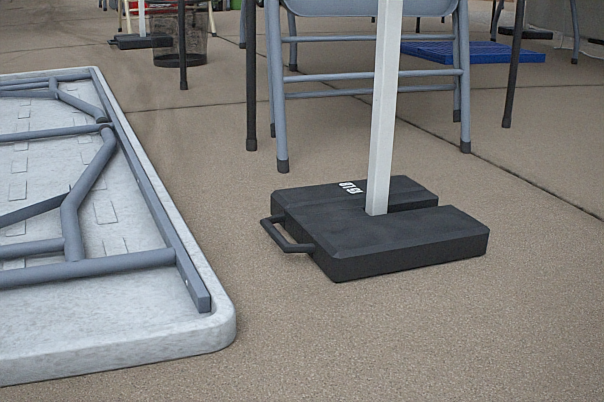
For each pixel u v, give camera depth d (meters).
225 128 1.582
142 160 1.212
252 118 1.371
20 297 0.768
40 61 2.633
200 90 2.006
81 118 1.591
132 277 0.826
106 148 1.261
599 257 0.934
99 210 1.028
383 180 0.949
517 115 1.781
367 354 0.708
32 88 1.931
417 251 0.880
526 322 0.766
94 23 4.116
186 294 0.789
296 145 1.452
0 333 0.690
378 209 0.970
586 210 1.119
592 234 1.014
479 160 1.375
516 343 0.723
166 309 0.755
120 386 0.644
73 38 3.363
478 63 2.636
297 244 0.894
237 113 1.726
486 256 0.939
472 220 0.938
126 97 1.918
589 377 0.655
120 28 3.547
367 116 1.714
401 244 0.869
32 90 1.952
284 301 0.816
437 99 1.939
